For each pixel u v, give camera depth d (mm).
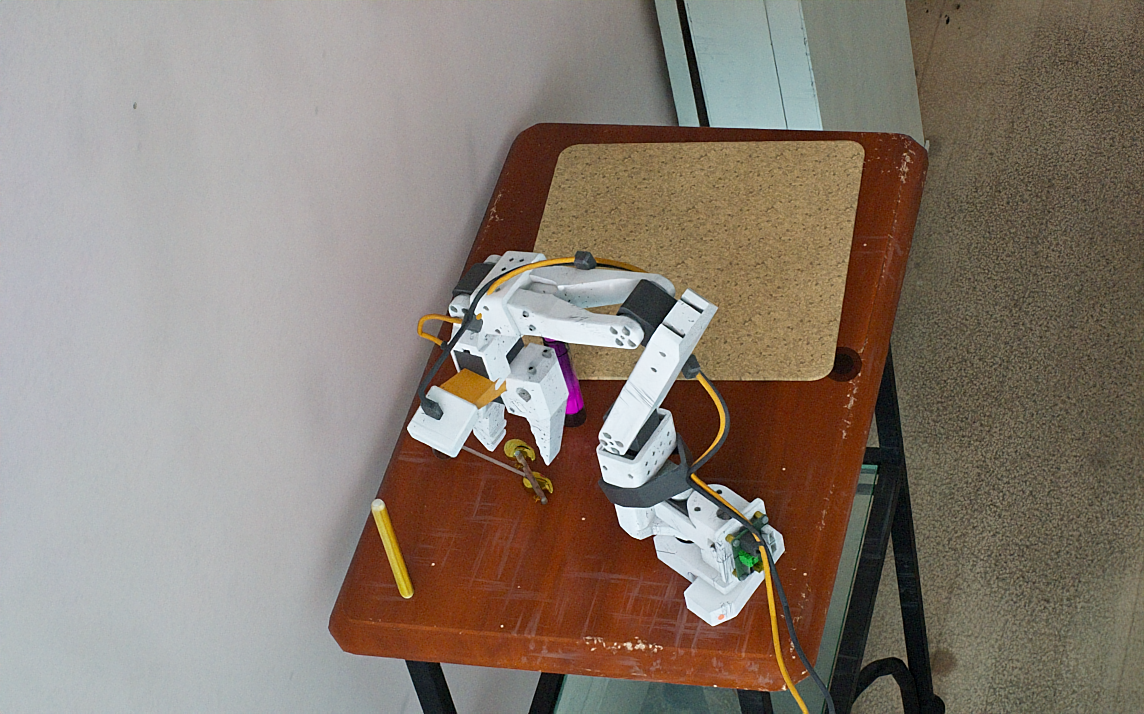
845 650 2247
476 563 1931
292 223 1892
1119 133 3227
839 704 2207
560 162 2228
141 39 1656
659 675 1848
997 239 3133
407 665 1969
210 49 1748
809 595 1859
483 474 1993
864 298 2053
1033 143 3242
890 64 2964
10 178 1521
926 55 3397
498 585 1913
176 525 1757
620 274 1760
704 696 2551
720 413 1810
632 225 2156
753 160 2186
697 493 1839
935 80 3359
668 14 2613
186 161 1729
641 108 2637
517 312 1773
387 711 2133
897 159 2160
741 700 1898
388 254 2062
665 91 2708
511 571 1920
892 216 2114
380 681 2114
